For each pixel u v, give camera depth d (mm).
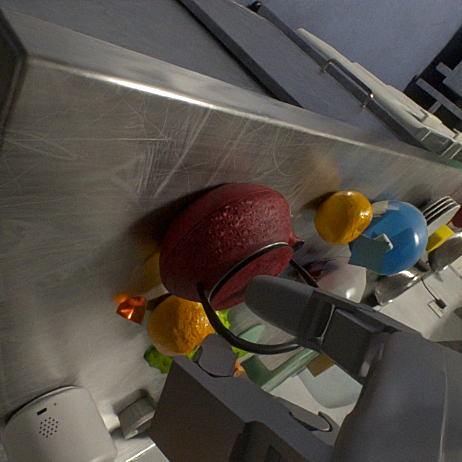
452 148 1504
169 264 277
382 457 80
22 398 381
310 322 181
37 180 193
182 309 371
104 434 407
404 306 1935
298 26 1538
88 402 420
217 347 149
